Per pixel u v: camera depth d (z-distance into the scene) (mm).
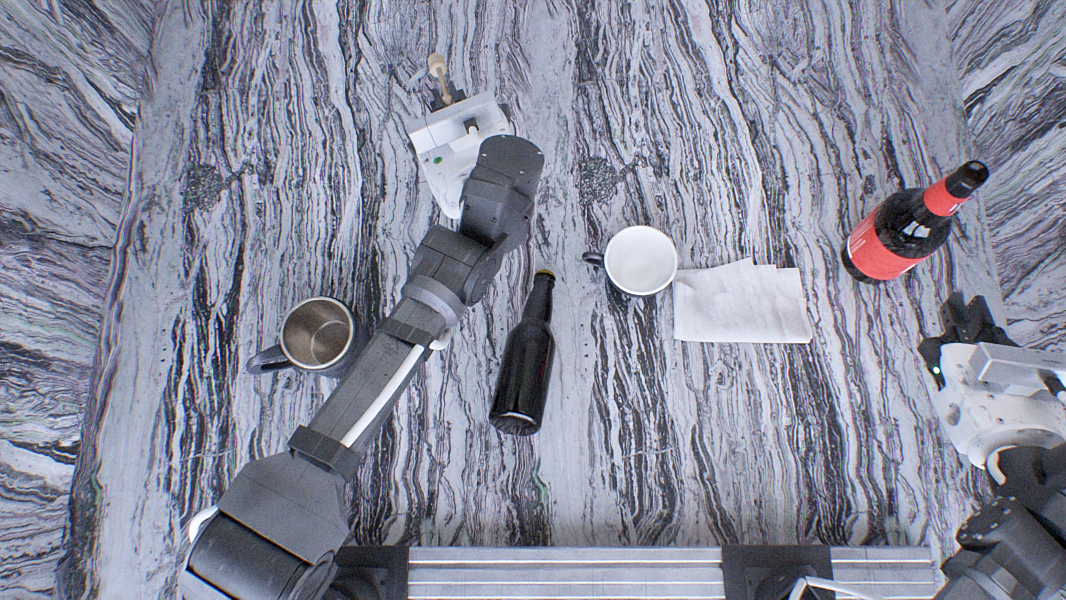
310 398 999
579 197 1072
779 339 986
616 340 1007
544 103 1119
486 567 897
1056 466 583
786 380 983
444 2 1179
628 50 1141
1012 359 636
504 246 659
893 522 926
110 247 1069
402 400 994
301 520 506
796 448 957
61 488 957
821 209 1053
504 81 1133
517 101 1122
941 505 930
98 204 1042
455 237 627
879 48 1126
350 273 1050
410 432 981
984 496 931
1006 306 996
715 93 1113
